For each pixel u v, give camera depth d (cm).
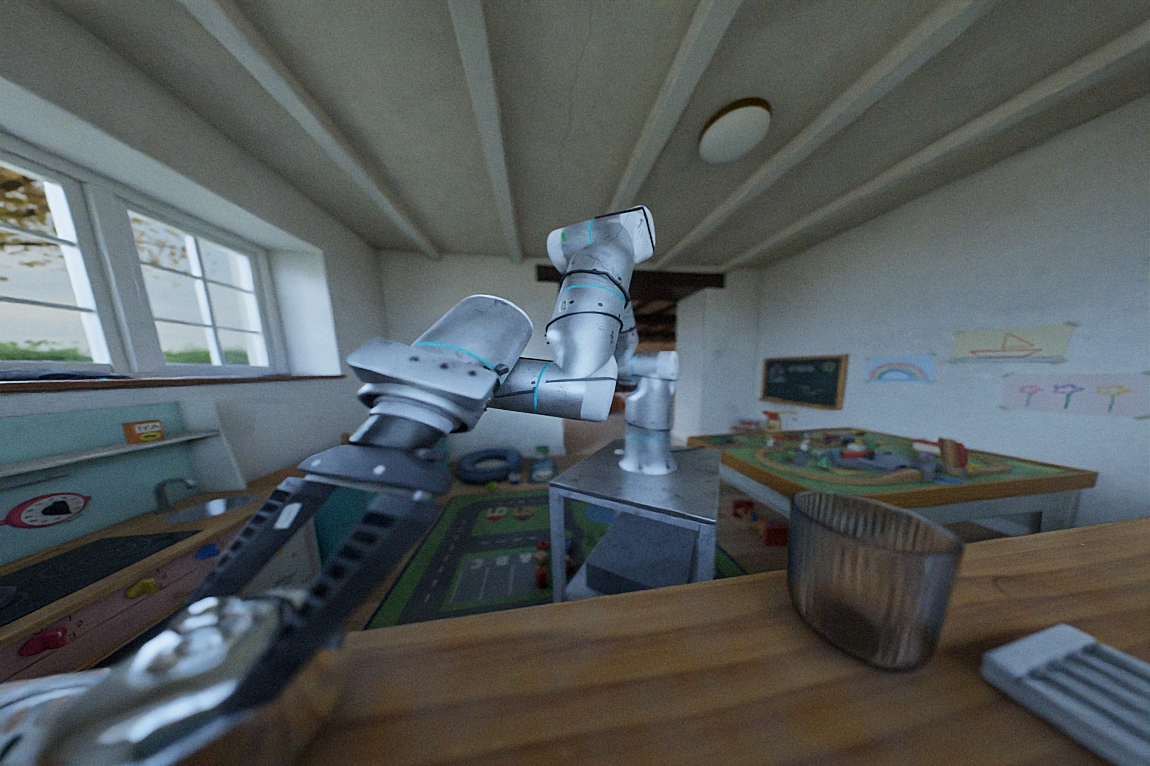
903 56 72.9
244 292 131.6
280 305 144.5
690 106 91.4
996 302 120.2
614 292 37.0
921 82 84.7
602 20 68.6
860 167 120.6
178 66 77.5
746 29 70.8
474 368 20.9
